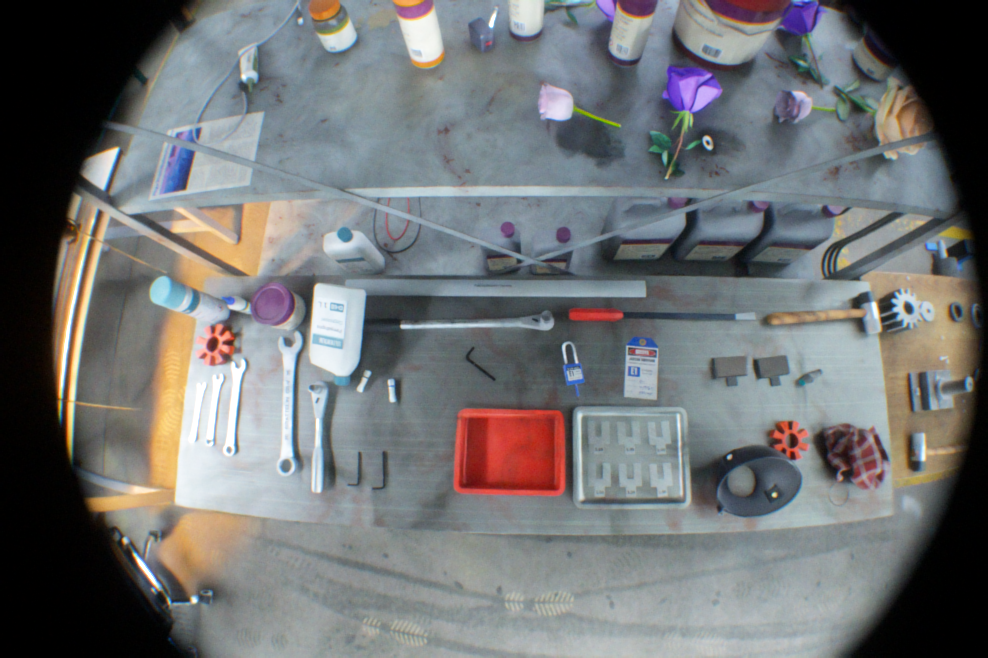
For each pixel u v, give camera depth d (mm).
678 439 903
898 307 992
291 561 1652
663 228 997
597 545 1643
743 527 858
